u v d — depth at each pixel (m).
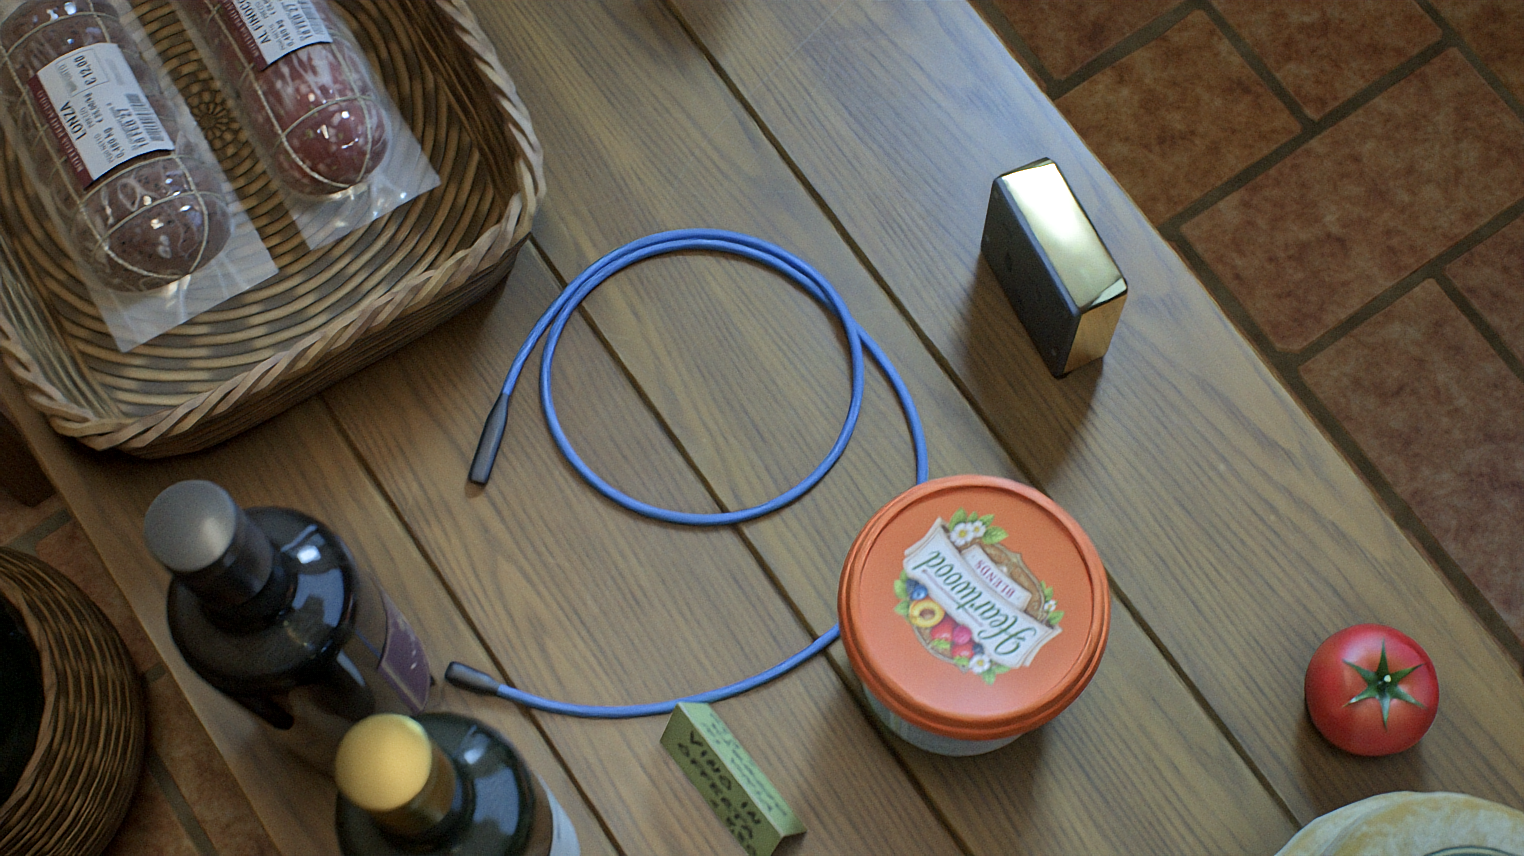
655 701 1.000
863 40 1.105
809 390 1.046
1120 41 1.862
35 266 1.070
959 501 0.911
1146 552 1.017
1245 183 1.818
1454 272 1.787
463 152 1.084
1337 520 1.019
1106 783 0.983
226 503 0.720
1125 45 1.861
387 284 1.062
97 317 1.060
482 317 1.062
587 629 1.011
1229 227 1.804
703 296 1.063
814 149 1.086
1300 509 1.021
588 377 1.051
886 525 0.907
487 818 0.772
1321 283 1.786
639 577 1.019
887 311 1.058
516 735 0.997
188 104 1.096
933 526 0.907
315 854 0.982
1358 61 1.849
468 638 1.012
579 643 1.009
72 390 1.017
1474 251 1.792
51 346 1.032
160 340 1.056
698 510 1.028
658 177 1.083
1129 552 1.017
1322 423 1.750
